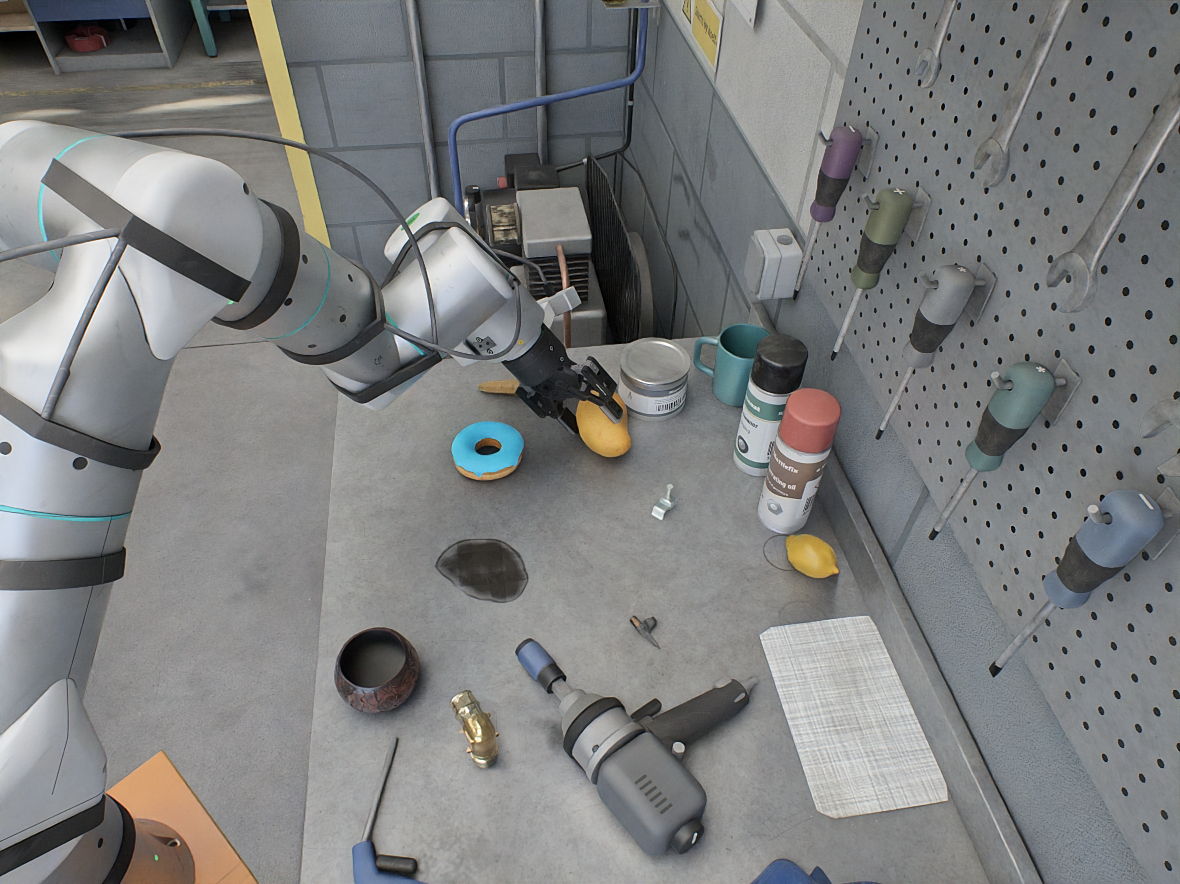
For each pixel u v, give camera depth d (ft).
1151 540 1.793
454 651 3.097
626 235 5.383
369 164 7.372
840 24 3.151
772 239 3.742
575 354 4.273
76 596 1.729
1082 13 1.851
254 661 6.292
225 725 5.944
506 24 6.696
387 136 7.217
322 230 7.751
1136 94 1.726
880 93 2.769
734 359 3.811
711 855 2.618
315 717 2.913
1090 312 1.917
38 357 1.605
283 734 5.904
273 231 2.204
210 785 5.652
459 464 3.621
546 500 3.603
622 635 3.153
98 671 6.219
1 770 1.656
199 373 8.507
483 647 3.110
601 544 3.445
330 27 6.518
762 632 3.170
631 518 3.541
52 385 1.584
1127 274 1.797
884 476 3.156
